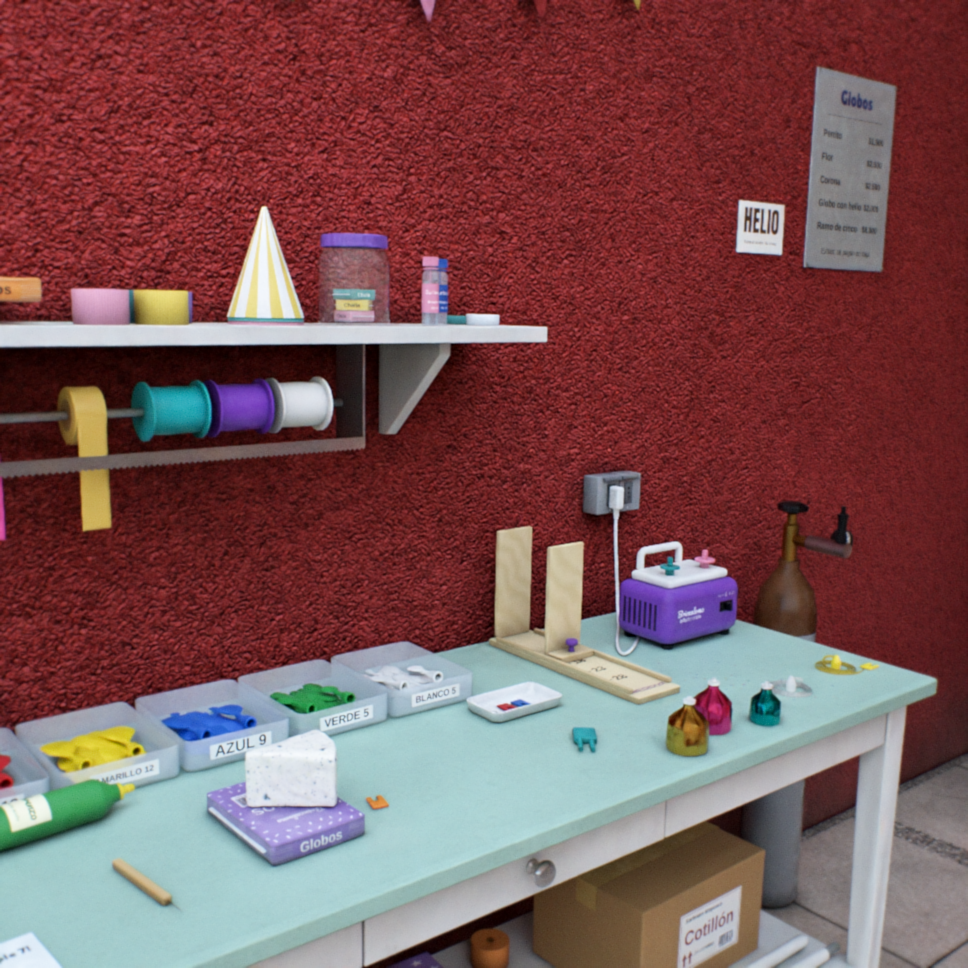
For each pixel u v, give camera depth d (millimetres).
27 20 1425
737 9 2274
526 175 1985
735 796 1613
